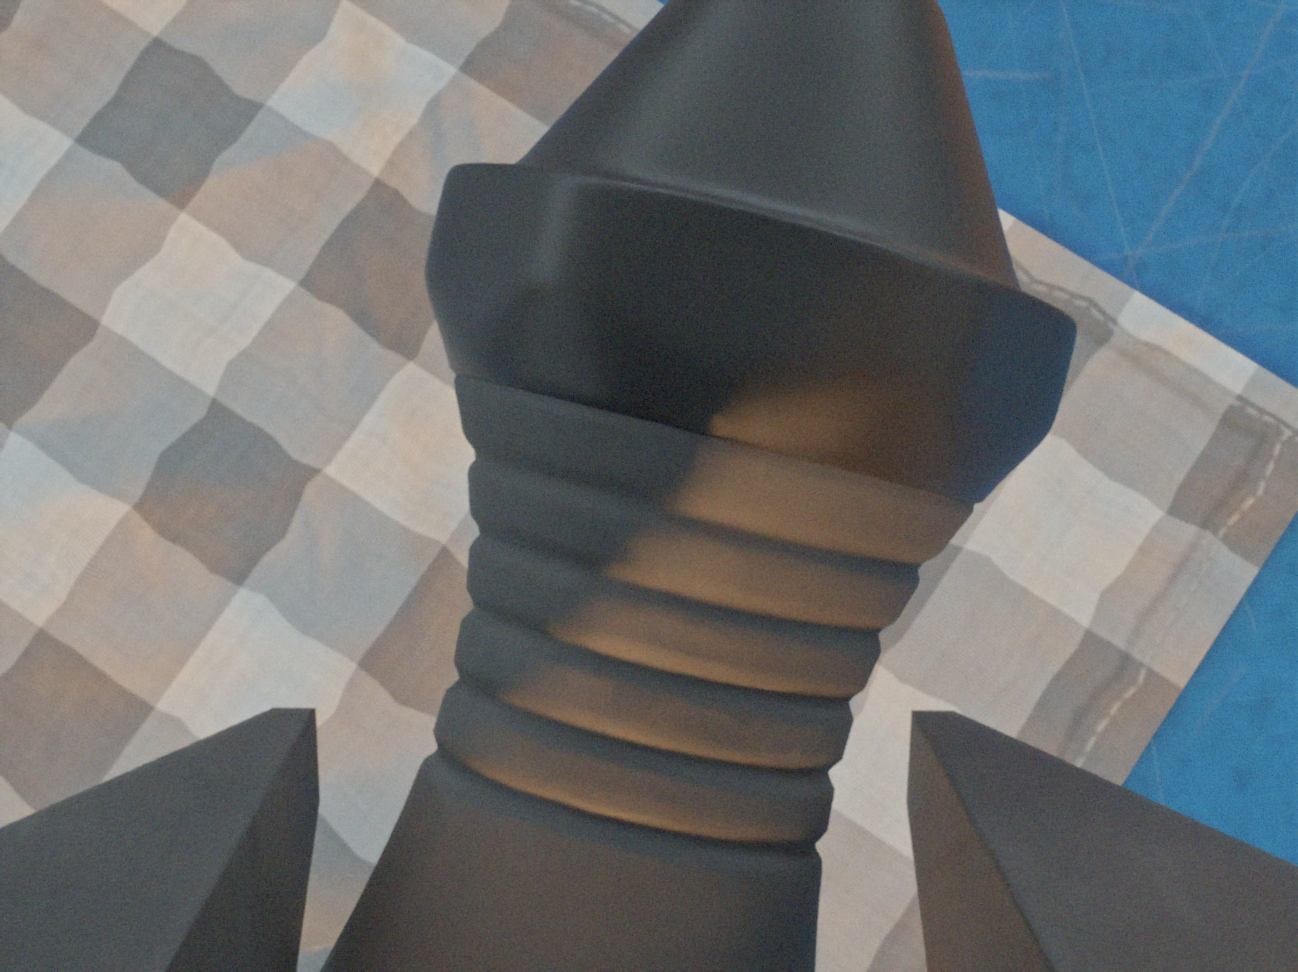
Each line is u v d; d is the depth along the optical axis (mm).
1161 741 325
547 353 119
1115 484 334
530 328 119
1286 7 355
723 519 120
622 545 120
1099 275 343
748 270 116
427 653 330
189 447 338
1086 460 335
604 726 122
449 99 352
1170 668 327
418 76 353
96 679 330
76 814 113
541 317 118
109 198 349
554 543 122
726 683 122
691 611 121
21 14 357
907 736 325
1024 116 351
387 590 332
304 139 351
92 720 328
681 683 122
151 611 332
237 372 341
